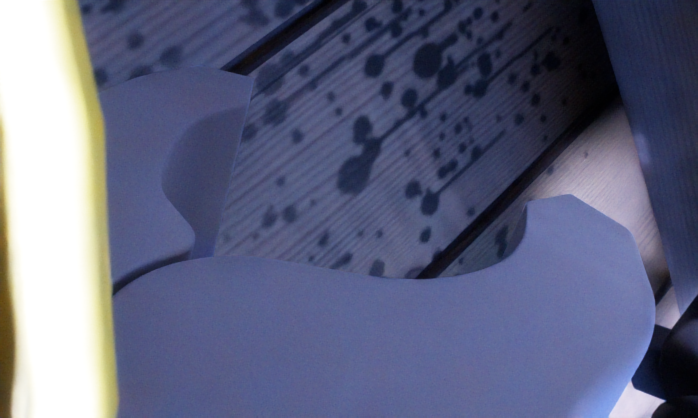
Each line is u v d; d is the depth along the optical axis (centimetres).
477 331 11.2
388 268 40.8
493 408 10.0
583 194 48.7
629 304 13.0
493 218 44.5
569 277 13.1
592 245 15.0
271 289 10.8
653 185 47.9
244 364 9.5
